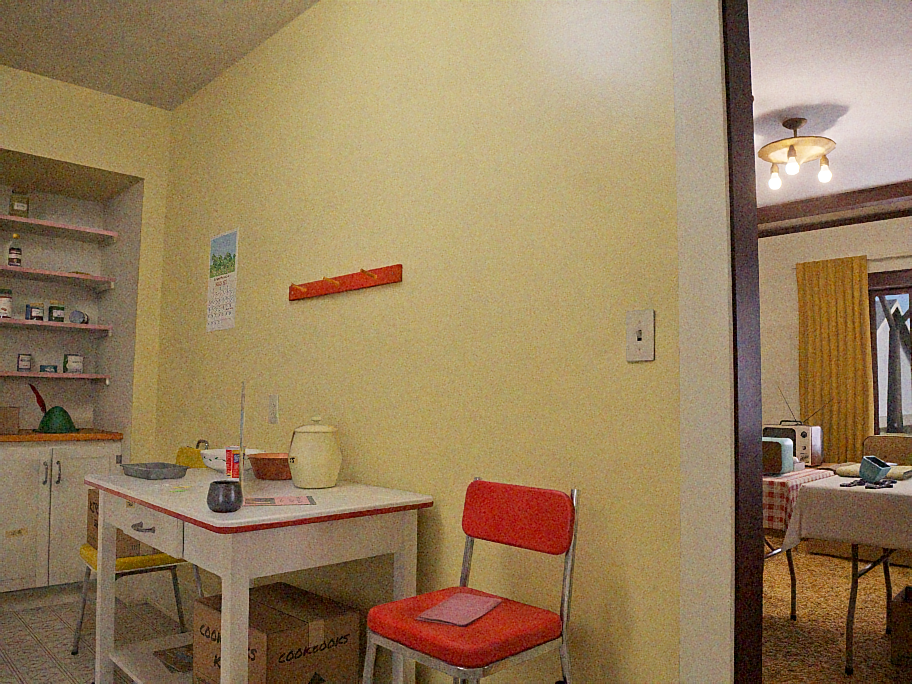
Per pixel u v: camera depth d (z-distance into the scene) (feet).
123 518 6.793
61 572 10.815
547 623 4.574
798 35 9.104
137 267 11.559
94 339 12.980
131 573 8.316
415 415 6.703
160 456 11.321
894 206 17.112
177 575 10.576
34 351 12.233
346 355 7.602
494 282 6.051
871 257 17.497
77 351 12.754
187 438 10.562
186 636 7.736
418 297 6.779
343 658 6.086
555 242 5.586
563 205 5.549
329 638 5.984
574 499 4.891
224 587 5.061
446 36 6.723
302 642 5.775
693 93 4.701
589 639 5.109
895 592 12.147
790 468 9.825
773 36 9.161
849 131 12.371
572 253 5.456
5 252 11.960
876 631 10.073
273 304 8.852
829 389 18.049
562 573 5.330
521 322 5.797
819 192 16.148
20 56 9.858
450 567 6.226
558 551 4.811
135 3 8.539
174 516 5.430
